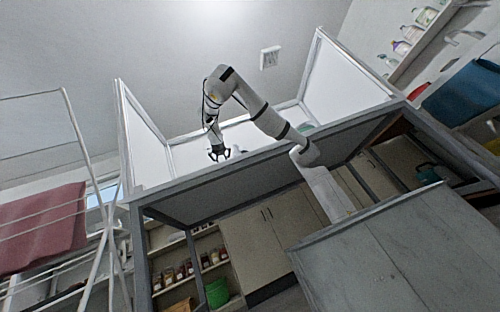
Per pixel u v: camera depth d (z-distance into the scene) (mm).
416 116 1019
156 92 2221
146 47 1806
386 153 2099
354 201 1833
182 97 2421
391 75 1954
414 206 422
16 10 1386
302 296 1178
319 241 418
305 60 2729
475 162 882
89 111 2107
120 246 2211
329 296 403
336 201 617
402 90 2082
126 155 905
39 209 896
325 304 418
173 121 2694
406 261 374
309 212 1786
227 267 2082
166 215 1076
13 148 2162
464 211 418
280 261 1586
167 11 1651
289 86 3056
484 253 378
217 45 2049
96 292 2008
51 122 2064
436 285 356
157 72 2034
